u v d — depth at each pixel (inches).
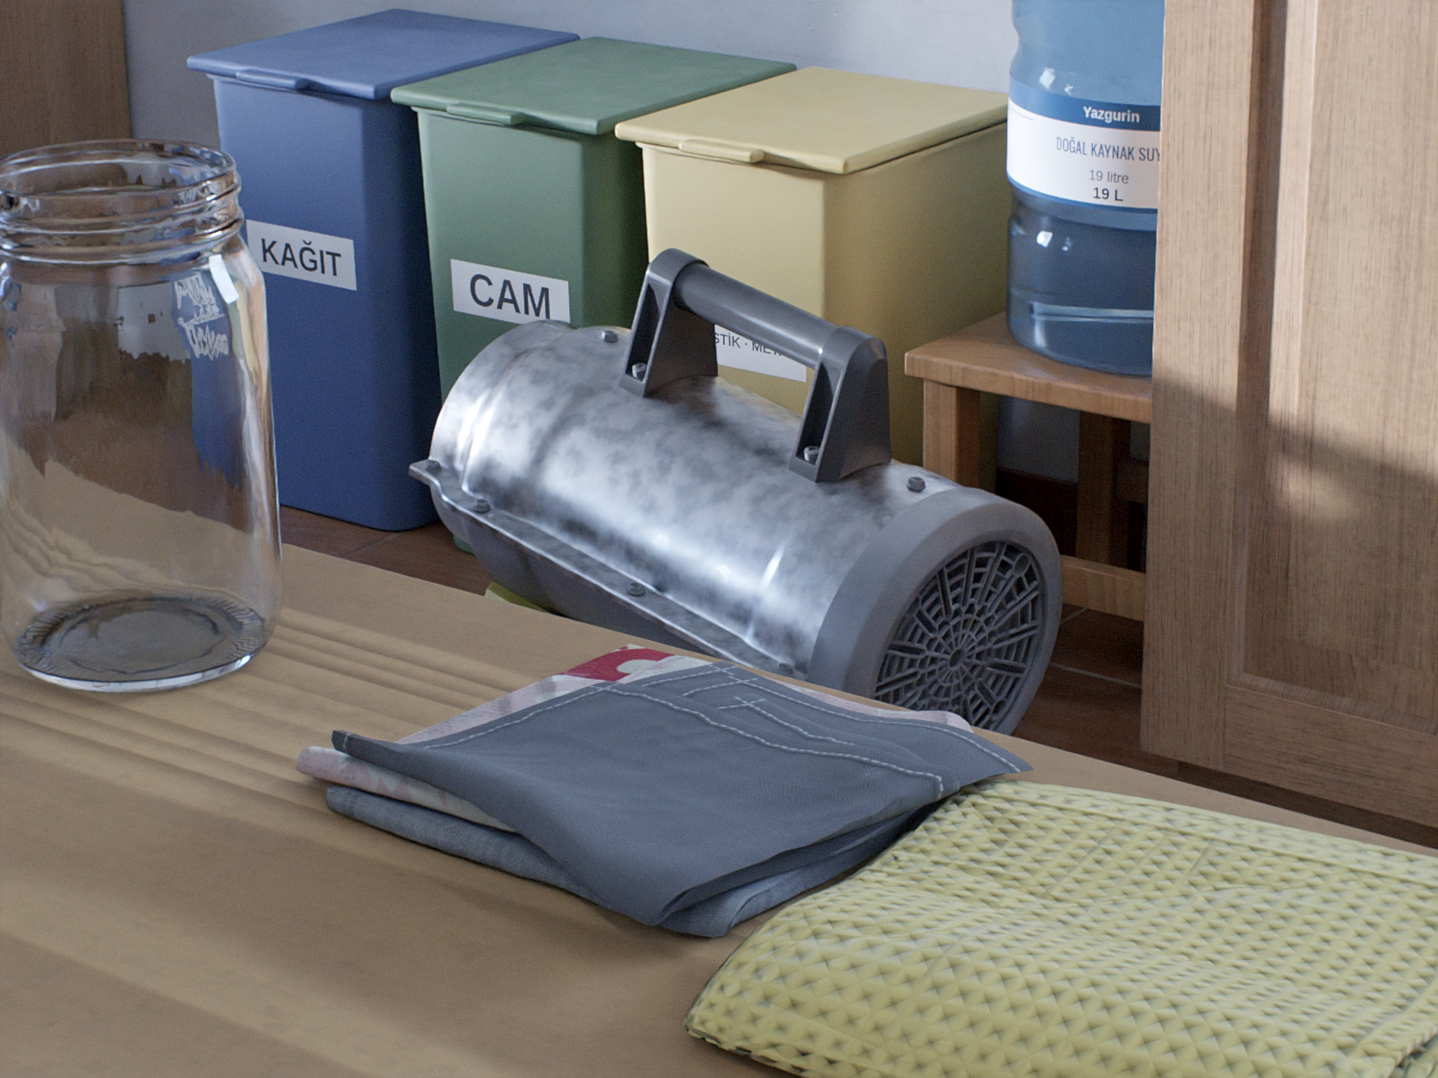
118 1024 28.02
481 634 36.43
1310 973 27.60
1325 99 88.65
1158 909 28.80
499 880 30.56
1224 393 92.99
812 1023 26.88
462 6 136.44
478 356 102.72
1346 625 92.77
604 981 28.65
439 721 34.13
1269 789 98.82
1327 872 29.49
